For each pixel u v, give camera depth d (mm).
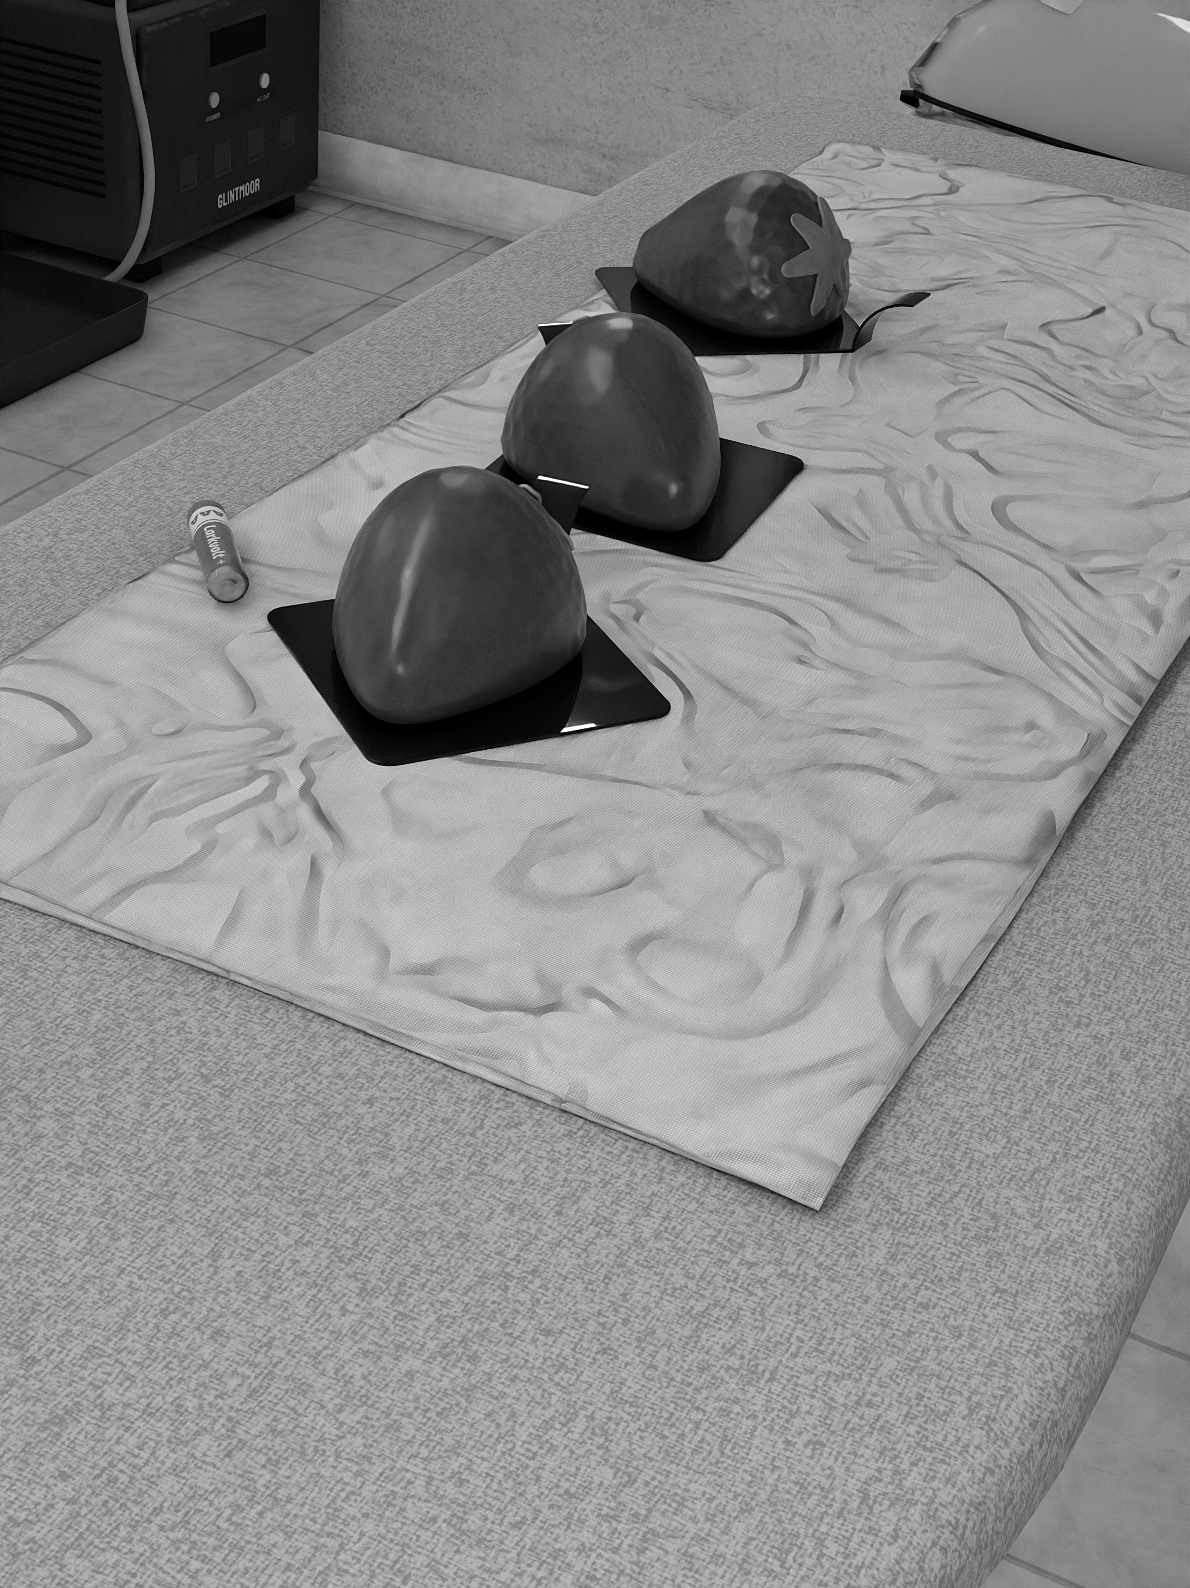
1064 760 569
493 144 3398
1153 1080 473
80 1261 408
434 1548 362
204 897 495
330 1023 468
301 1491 369
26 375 2823
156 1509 364
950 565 656
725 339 785
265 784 534
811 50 3114
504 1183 433
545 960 486
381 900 499
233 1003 471
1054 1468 404
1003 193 942
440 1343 398
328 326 3108
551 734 561
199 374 2941
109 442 2753
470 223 3459
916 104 1104
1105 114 1037
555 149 3355
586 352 659
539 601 568
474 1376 392
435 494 564
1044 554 665
